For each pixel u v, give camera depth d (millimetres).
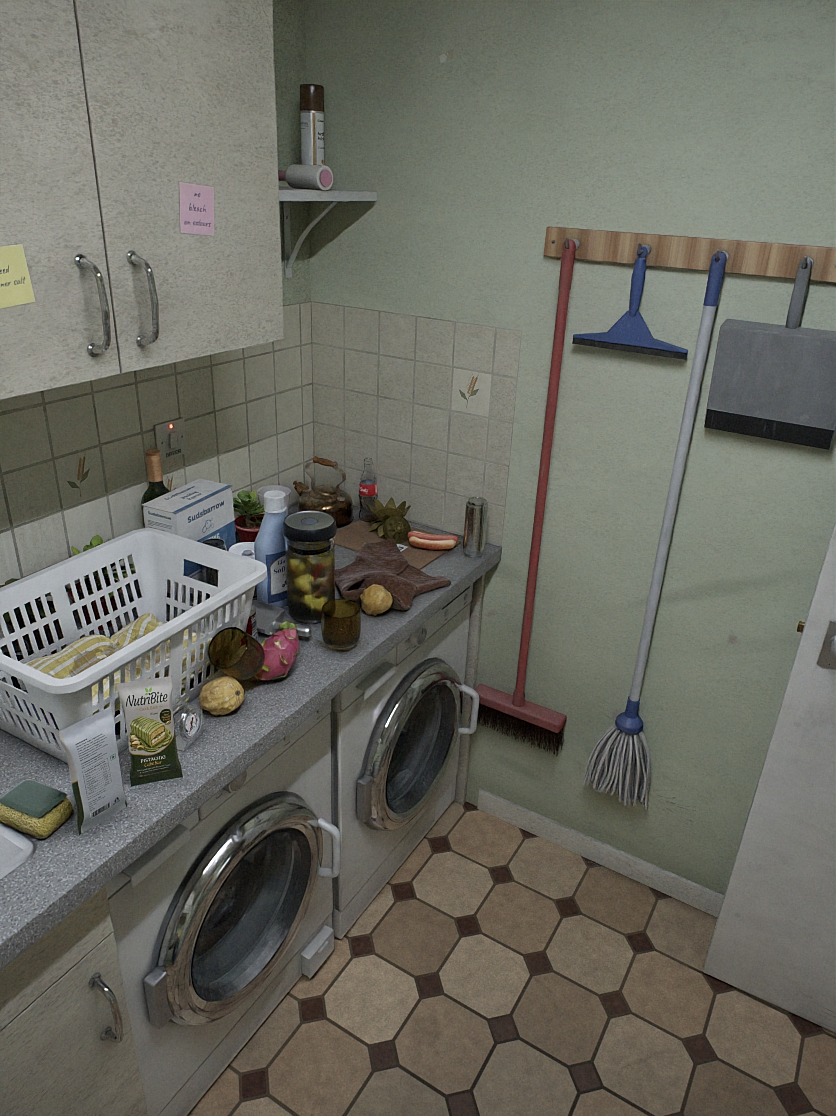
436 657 2037
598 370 1756
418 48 1709
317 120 1772
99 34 1077
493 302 1828
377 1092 1673
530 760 2268
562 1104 1667
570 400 1815
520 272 1769
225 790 1415
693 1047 1790
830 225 1436
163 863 1323
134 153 1170
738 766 1927
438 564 1945
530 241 1732
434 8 1662
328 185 1684
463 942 2010
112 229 1172
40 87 1028
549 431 1810
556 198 1671
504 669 2199
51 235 1092
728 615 1803
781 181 1451
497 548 2044
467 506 1935
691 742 1972
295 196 1628
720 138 1477
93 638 1389
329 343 2111
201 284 1345
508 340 1841
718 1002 1891
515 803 2360
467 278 1840
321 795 1737
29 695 1174
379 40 1747
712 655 1858
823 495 1606
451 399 1978
